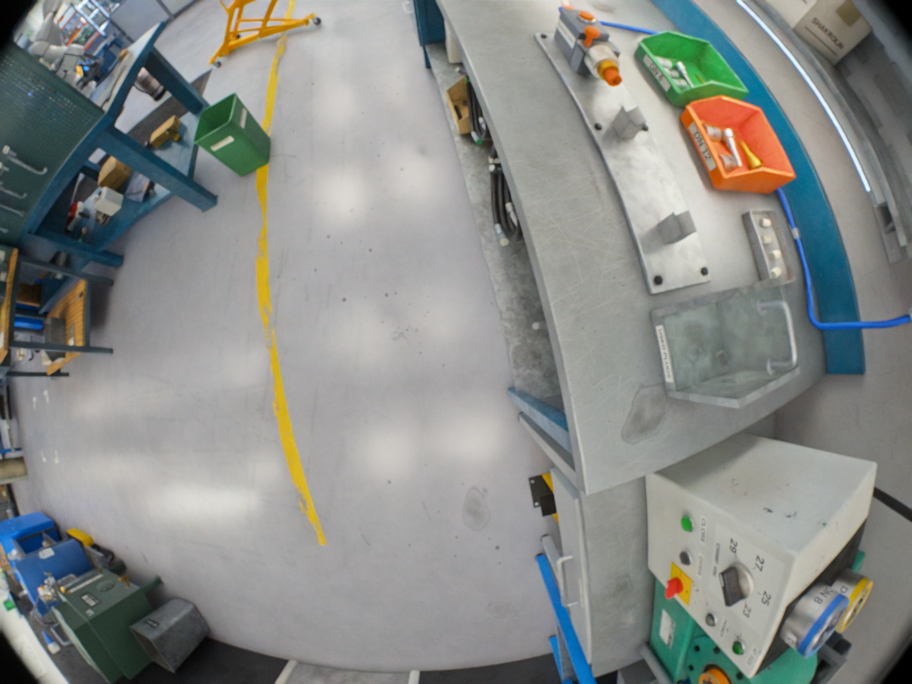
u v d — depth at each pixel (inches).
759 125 12.02
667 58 14.60
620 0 15.47
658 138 14.16
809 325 13.13
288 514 47.43
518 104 14.40
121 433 49.11
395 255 50.24
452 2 15.40
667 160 14.04
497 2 15.34
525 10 15.21
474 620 45.24
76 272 38.47
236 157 46.04
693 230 11.82
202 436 48.73
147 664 22.05
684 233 12.17
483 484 47.37
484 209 43.00
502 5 15.29
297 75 54.52
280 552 46.83
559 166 14.06
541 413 25.19
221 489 47.89
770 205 13.77
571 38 12.58
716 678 7.31
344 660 44.44
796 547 5.64
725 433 12.90
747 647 5.88
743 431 18.85
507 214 30.89
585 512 18.85
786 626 4.54
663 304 13.47
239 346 49.79
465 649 44.58
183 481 48.08
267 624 45.25
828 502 6.21
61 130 12.23
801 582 5.05
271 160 52.51
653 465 12.92
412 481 47.61
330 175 51.73
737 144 13.97
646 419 13.10
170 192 41.97
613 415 13.16
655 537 17.19
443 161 51.37
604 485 12.93
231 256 51.13
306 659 44.36
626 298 13.53
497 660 44.13
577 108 14.24
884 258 6.68
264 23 49.80
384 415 48.46
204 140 37.58
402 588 46.07
